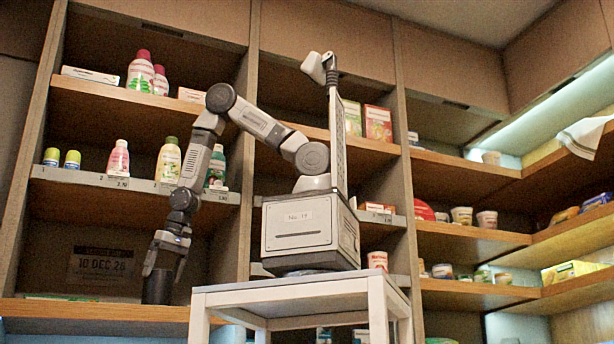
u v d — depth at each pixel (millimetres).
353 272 1272
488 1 2485
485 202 2810
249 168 1897
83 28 1990
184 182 1682
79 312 1449
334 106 1551
